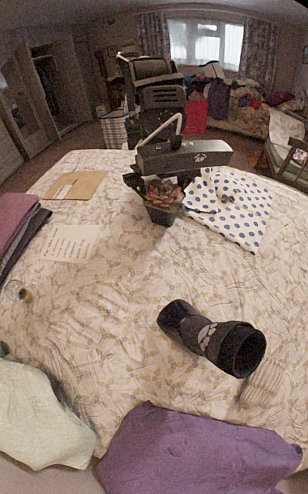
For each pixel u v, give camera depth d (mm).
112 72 2104
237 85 1237
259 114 1391
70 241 365
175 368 225
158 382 215
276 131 865
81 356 241
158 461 110
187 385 208
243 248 318
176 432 148
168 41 1273
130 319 272
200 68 1374
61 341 255
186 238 343
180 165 173
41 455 70
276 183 426
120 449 126
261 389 154
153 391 208
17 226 319
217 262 310
